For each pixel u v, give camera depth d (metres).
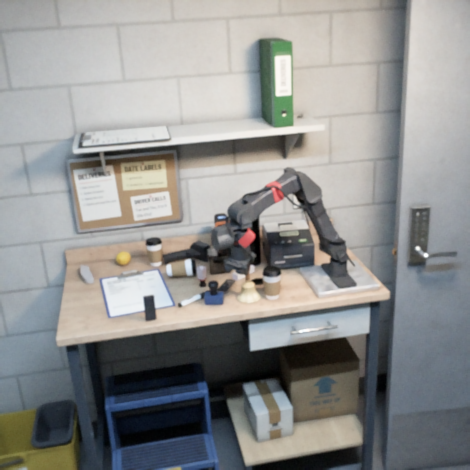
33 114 2.231
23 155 2.278
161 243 2.366
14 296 2.477
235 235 1.912
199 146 2.399
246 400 2.548
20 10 2.097
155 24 2.200
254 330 2.088
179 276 2.286
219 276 2.286
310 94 2.411
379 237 2.716
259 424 2.406
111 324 1.991
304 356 2.512
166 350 2.713
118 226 2.436
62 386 2.676
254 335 2.095
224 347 2.768
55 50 2.166
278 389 2.535
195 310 2.052
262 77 2.300
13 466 2.399
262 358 2.832
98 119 2.284
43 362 2.614
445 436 2.484
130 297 2.151
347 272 2.182
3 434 2.632
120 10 2.160
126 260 2.398
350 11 2.321
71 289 2.243
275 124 2.204
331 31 2.335
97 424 2.619
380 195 2.639
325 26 2.324
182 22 2.216
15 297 2.480
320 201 2.009
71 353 1.983
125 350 2.672
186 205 2.479
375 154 2.562
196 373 2.519
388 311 2.875
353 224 2.665
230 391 2.757
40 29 2.131
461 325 2.286
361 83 2.436
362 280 2.159
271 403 2.451
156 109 2.313
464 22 1.863
